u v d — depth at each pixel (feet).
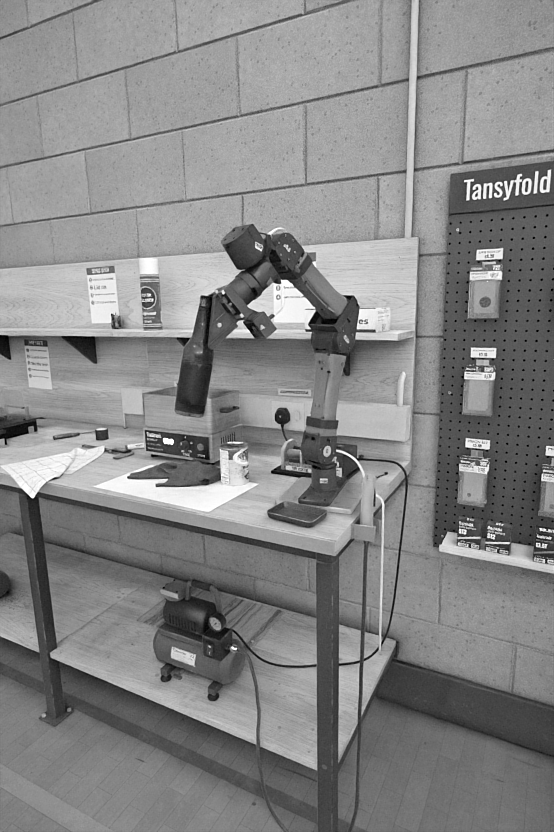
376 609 5.753
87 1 5.915
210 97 5.450
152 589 6.710
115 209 6.321
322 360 3.987
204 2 5.275
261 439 5.915
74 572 7.182
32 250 7.114
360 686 3.987
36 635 5.809
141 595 6.575
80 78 6.172
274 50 5.042
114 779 4.939
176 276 6.012
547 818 4.487
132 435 6.405
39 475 4.895
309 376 5.480
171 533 6.958
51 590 6.733
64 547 8.075
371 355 5.124
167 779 4.928
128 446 5.733
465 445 4.853
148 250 6.212
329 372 3.995
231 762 5.098
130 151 6.048
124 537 7.400
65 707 5.817
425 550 5.341
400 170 4.729
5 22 6.536
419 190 4.688
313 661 5.297
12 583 6.925
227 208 5.614
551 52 4.054
